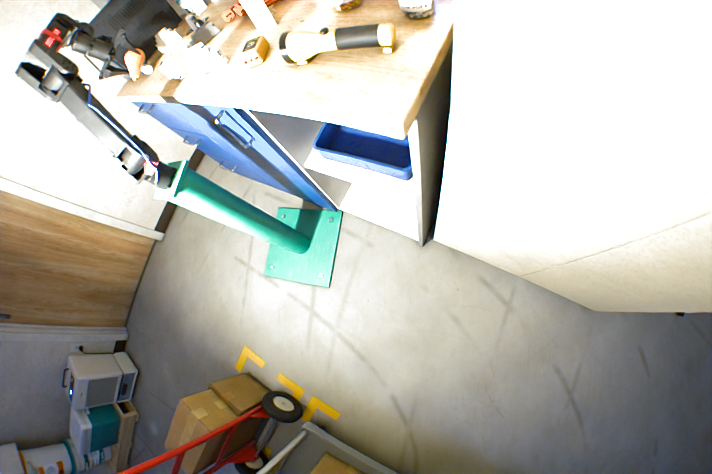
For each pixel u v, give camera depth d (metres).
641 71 0.107
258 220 0.857
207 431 0.712
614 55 0.114
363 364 1.057
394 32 0.282
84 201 1.064
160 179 0.505
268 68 0.380
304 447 0.891
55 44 0.260
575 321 0.823
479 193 0.478
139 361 1.487
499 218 0.532
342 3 0.348
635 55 0.101
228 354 1.267
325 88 0.322
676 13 0.056
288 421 0.925
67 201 0.966
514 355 0.878
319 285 1.197
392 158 0.707
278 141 0.654
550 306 0.877
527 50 0.166
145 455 1.282
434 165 0.571
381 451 0.924
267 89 0.362
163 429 1.284
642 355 0.659
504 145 0.310
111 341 1.457
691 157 0.121
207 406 0.827
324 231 1.258
